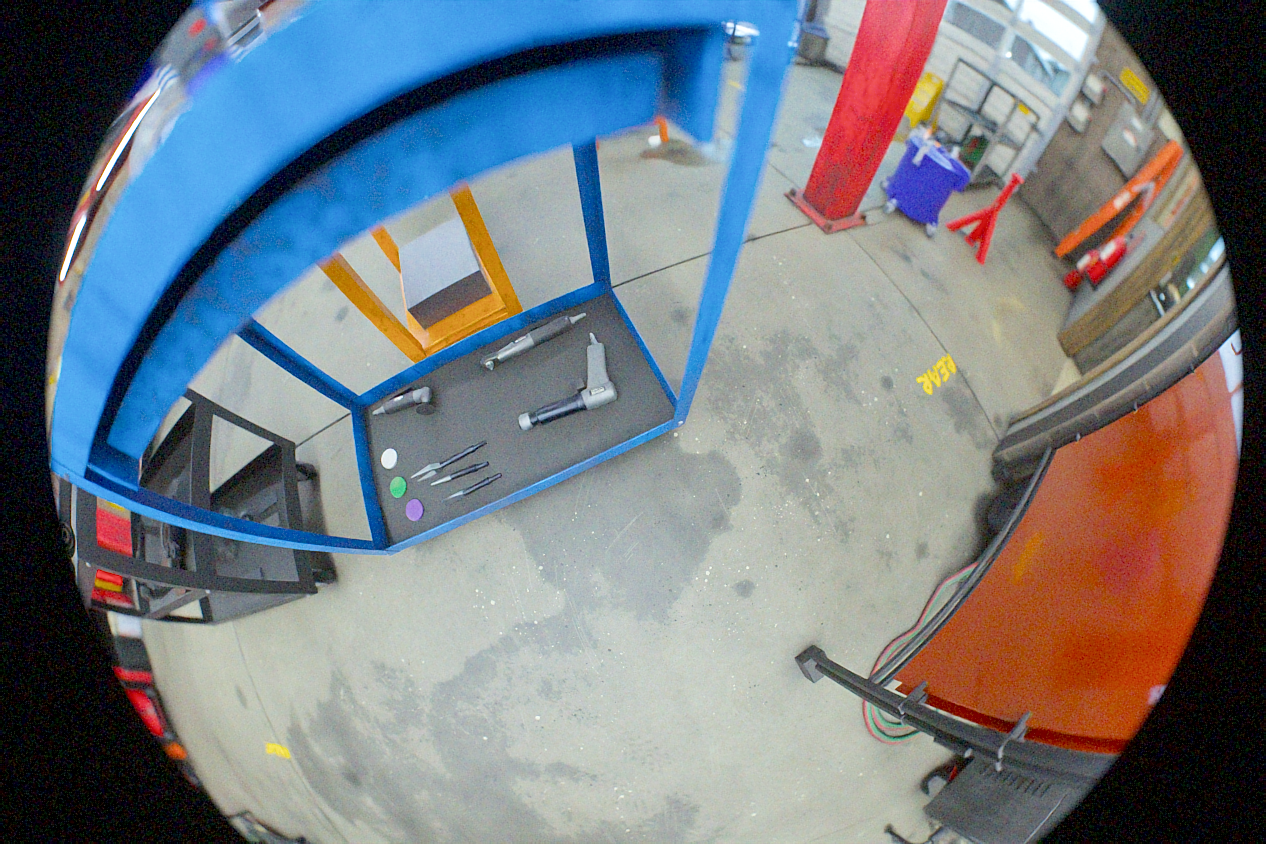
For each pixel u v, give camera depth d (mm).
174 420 865
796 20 115
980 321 1086
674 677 660
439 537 783
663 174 1355
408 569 742
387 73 78
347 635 638
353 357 1000
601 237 736
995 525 680
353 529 772
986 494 802
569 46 236
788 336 1022
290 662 549
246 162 62
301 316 1094
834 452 878
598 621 717
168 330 86
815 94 2001
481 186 1357
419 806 403
